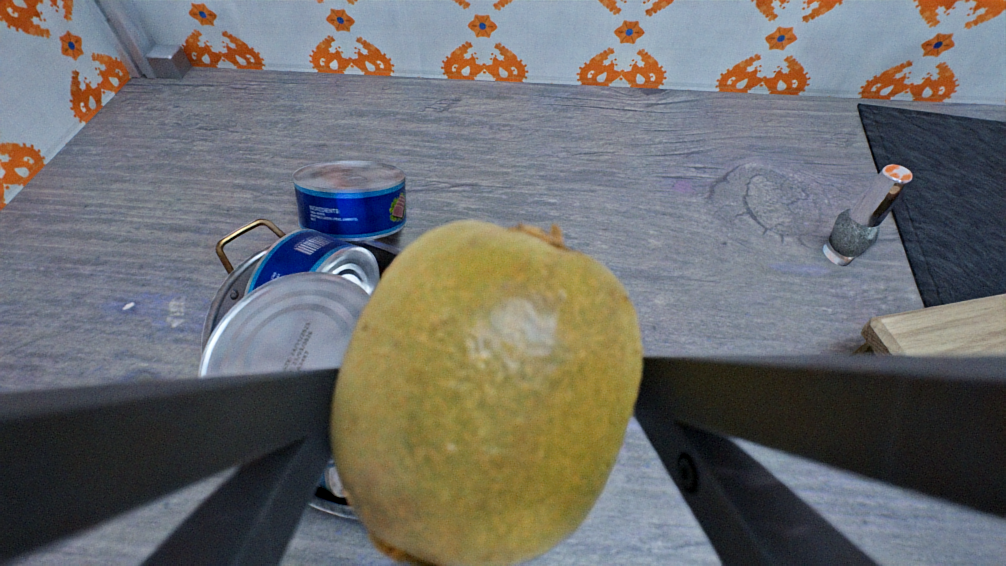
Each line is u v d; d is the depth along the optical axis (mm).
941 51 518
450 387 66
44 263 422
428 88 578
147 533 297
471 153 508
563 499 71
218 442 55
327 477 258
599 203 464
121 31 549
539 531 71
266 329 237
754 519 64
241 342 235
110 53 563
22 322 387
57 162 501
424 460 66
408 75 592
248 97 568
